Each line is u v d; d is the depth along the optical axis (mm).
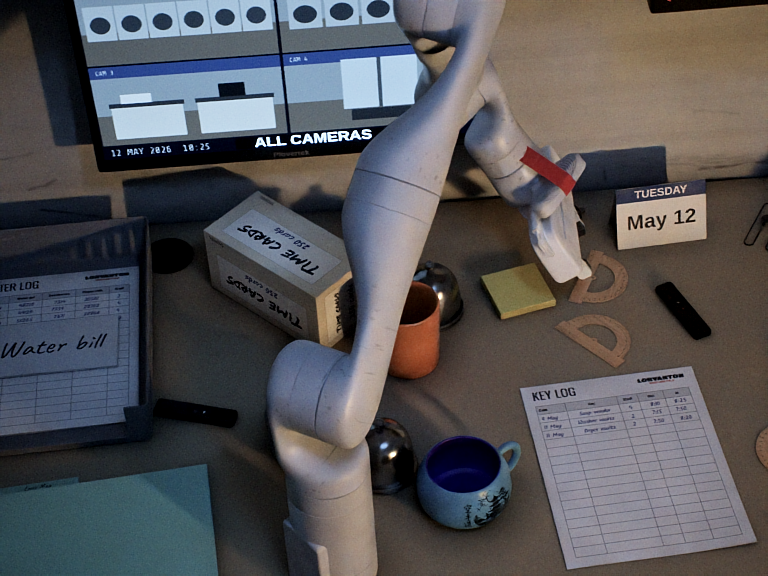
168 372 2250
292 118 2263
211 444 2158
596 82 2352
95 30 2155
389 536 2044
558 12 2273
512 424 2160
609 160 2444
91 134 2262
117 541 2042
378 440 2062
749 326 2264
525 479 2096
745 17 2299
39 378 2242
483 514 2014
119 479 2109
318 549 1915
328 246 2258
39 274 2387
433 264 2253
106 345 2275
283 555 2031
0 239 2370
